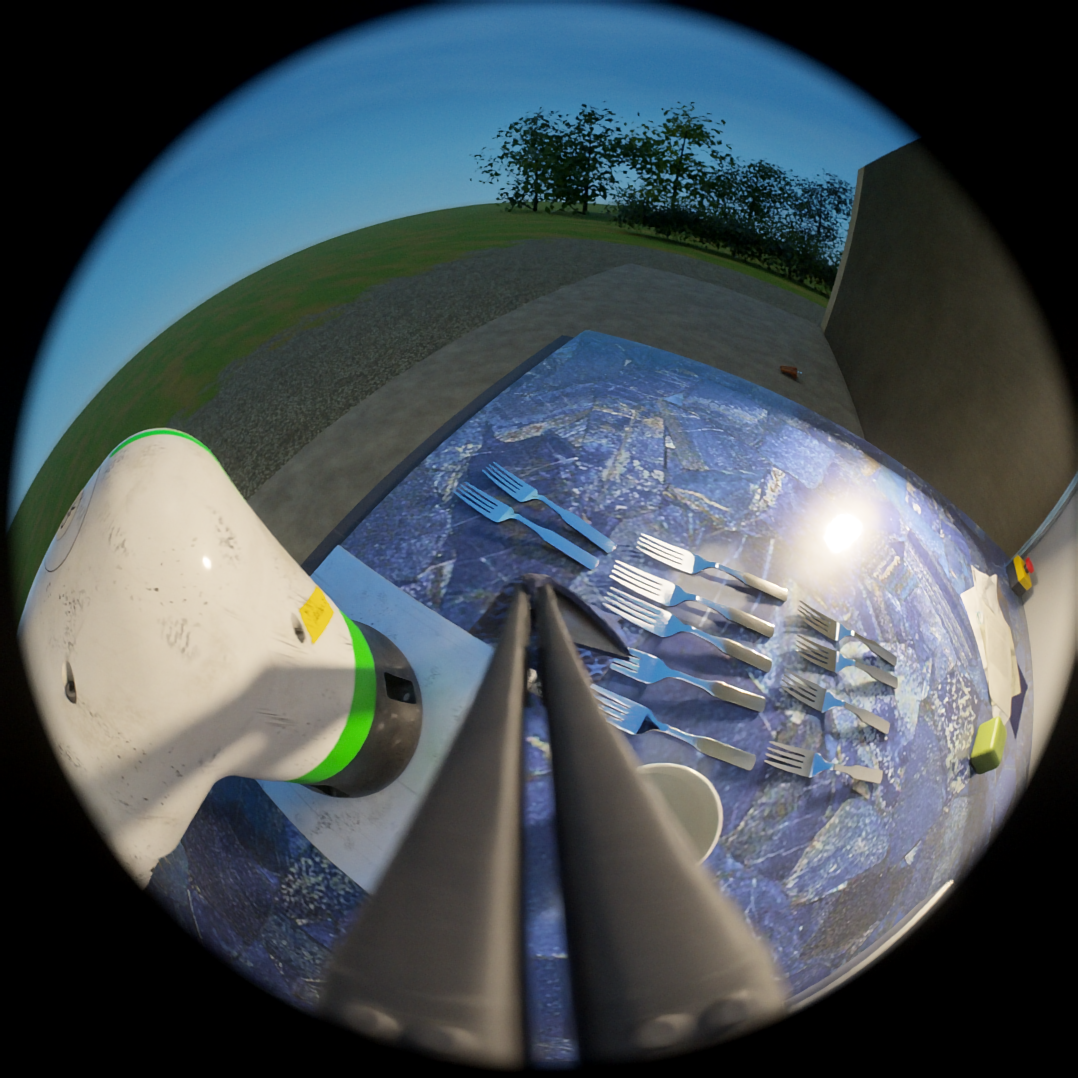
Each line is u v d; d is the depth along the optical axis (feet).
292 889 0.434
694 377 1.894
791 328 10.345
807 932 0.313
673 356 2.055
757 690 0.867
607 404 1.670
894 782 0.571
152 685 0.167
